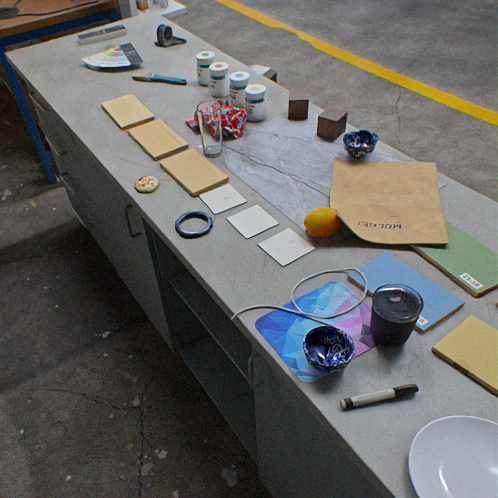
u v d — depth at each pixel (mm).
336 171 1410
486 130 3173
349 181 1372
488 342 968
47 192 3151
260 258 1201
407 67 3859
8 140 3639
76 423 2004
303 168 1443
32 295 2528
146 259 1752
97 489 1815
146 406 2026
